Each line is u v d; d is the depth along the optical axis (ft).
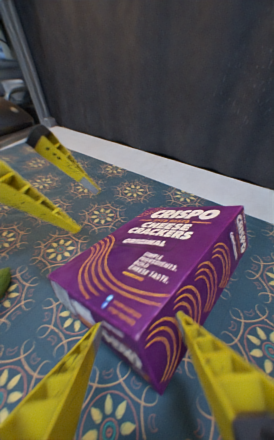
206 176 1.873
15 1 2.326
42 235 1.381
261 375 0.259
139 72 1.828
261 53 1.306
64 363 0.360
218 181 1.805
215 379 0.262
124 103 2.178
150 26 1.594
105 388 0.772
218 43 1.393
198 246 0.628
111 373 0.805
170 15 1.506
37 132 0.715
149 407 0.731
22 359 0.853
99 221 1.466
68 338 0.903
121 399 0.748
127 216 1.495
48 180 1.907
